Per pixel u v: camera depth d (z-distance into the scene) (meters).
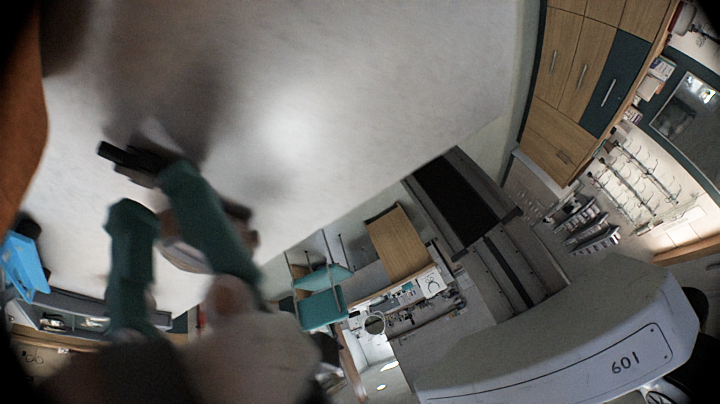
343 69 0.088
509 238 0.372
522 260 0.340
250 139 0.096
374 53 0.086
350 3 0.064
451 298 3.045
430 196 0.553
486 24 0.086
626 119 0.689
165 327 0.198
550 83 1.046
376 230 1.864
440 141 0.159
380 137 0.132
